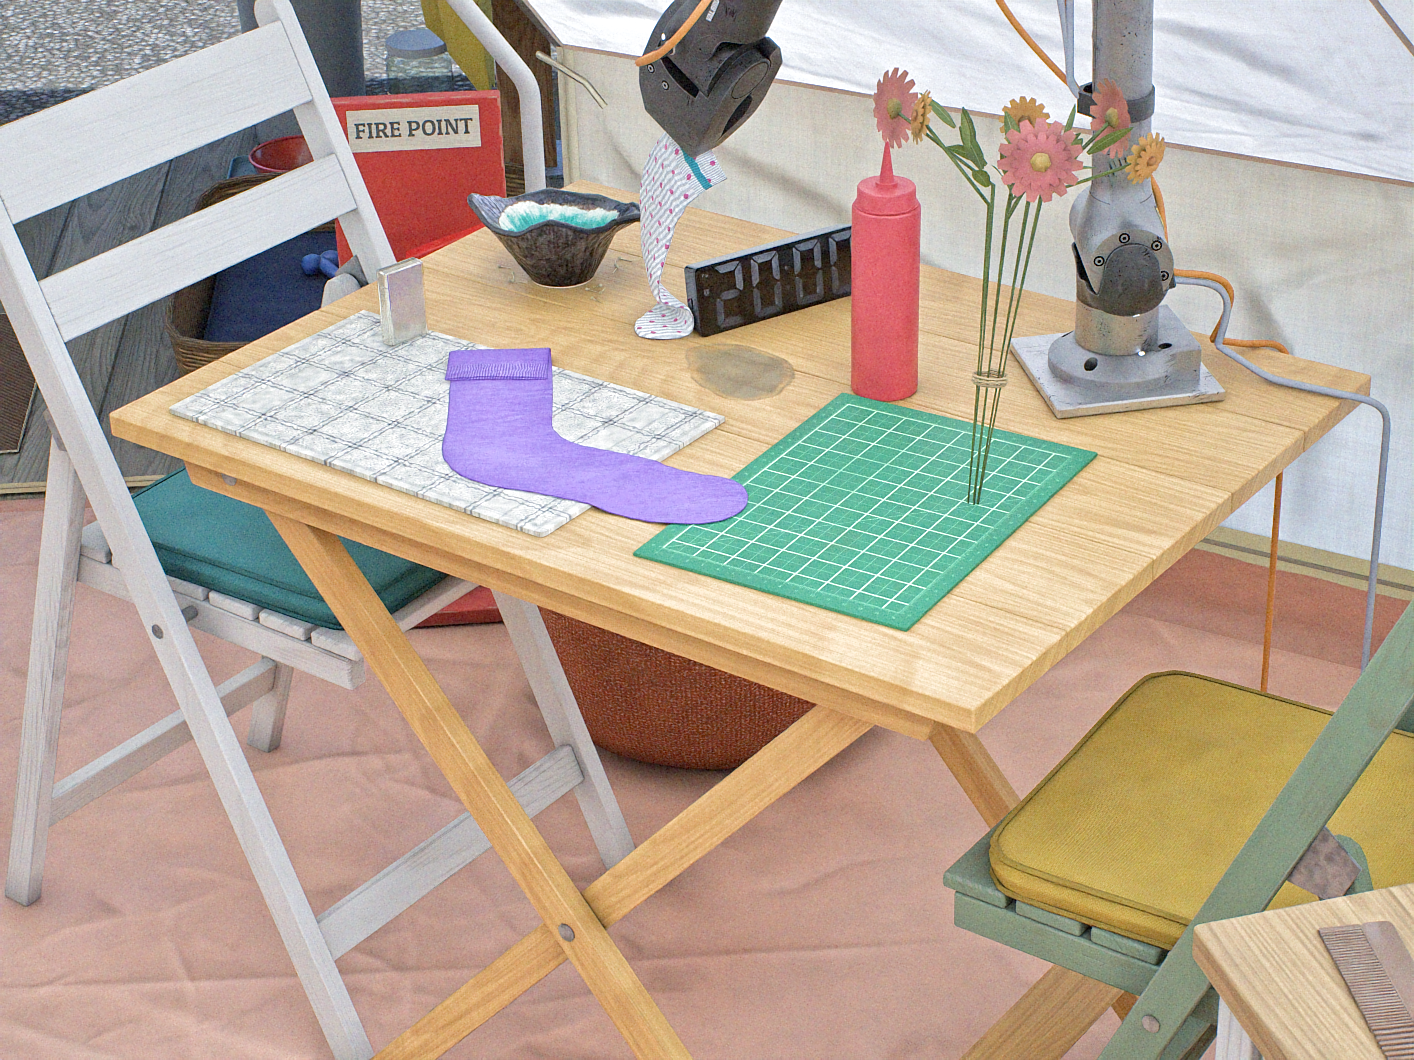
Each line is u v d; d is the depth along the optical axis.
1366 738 1.774
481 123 3.260
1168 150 3.076
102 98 2.506
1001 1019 2.451
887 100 2.020
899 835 2.932
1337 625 3.221
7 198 2.422
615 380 2.280
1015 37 2.842
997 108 3.132
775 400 2.240
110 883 2.896
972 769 2.582
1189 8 2.618
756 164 3.355
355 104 3.239
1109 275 2.160
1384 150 2.871
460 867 2.701
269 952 2.785
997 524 2.042
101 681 3.249
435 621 3.330
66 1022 2.696
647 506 2.082
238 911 2.847
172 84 2.563
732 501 2.080
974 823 2.946
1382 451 2.232
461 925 2.815
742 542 2.029
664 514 2.068
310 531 2.241
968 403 2.226
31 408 3.898
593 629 2.941
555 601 2.068
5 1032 2.685
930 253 3.291
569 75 3.410
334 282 2.732
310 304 3.992
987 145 3.188
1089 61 2.854
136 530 2.473
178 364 3.777
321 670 2.450
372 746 3.112
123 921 2.837
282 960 2.773
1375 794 2.115
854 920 2.804
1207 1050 2.614
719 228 2.557
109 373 3.992
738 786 2.096
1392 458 3.101
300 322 2.398
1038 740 3.085
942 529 2.038
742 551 2.017
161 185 4.631
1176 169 3.082
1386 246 2.997
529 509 2.079
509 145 4.617
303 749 3.110
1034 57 2.892
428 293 2.445
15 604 3.413
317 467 2.158
